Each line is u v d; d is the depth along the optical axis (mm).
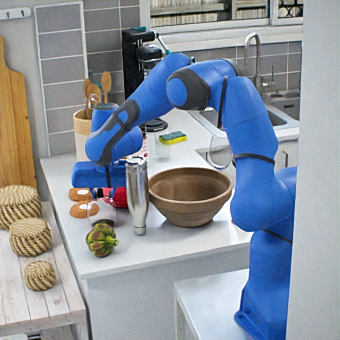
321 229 631
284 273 1502
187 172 2143
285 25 3293
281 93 3346
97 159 1747
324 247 630
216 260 1921
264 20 3271
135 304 1891
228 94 1428
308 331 691
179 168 2136
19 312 1830
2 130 2474
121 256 1857
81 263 1826
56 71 2478
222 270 1943
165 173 2119
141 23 3005
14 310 1840
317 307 662
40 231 2115
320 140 607
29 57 2432
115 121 1674
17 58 2418
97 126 1841
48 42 2425
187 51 3127
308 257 668
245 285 1566
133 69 2822
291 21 3282
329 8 551
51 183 2362
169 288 1907
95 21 2930
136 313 1905
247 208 1378
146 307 1907
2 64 2377
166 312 1938
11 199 2298
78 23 2433
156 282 1884
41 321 1808
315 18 578
